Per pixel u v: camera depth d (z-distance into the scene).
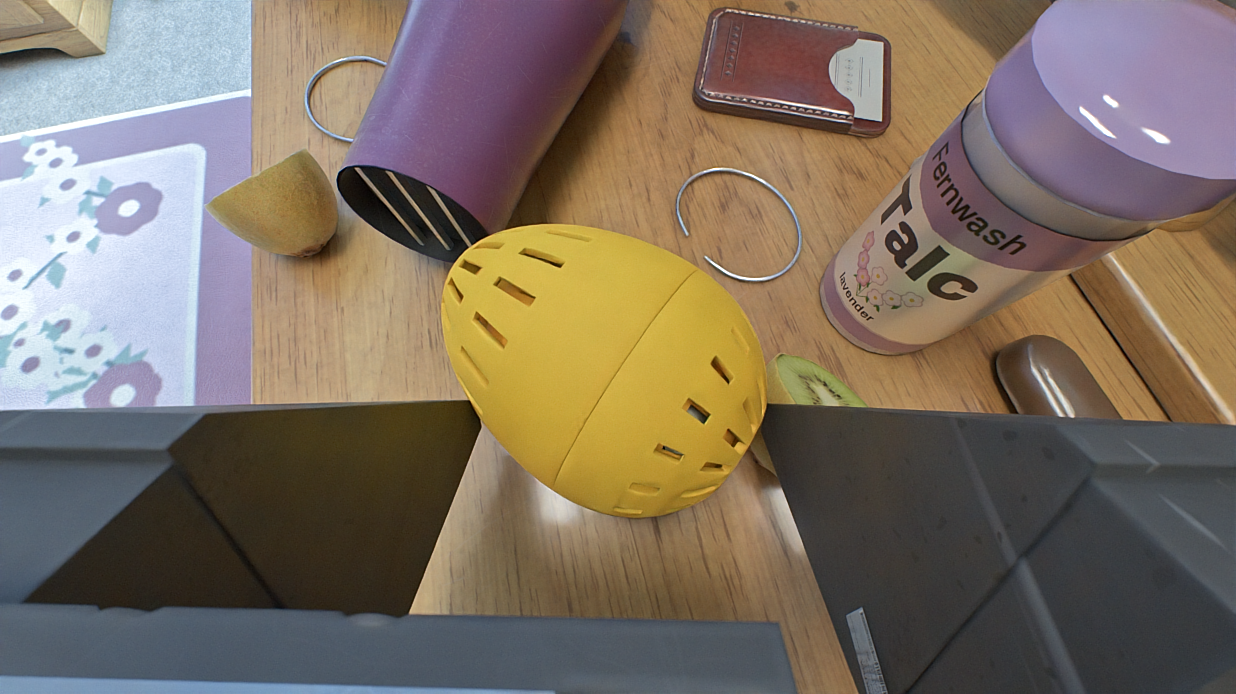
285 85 0.237
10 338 0.983
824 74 0.230
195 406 0.064
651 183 0.217
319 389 0.182
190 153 1.155
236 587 0.052
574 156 0.222
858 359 0.187
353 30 0.251
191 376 0.955
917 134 0.227
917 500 0.066
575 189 0.215
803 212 0.211
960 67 0.243
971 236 0.121
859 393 0.182
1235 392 0.164
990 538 0.053
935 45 0.249
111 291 1.022
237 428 0.051
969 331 0.191
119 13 1.337
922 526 0.065
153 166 1.141
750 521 0.165
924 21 0.255
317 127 0.225
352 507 0.073
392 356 0.187
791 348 0.188
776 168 0.220
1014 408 0.180
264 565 0.055
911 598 0.067
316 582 0.065
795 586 0.158
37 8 1.162
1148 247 0.185
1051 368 0.167
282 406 0.068
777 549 0.162
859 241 0.165
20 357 0.968
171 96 1.227
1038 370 0.167
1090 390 0.164
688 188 0.216
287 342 0.189
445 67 0.145
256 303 0.195
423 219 0.164
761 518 0.166
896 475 0.071
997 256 0.120
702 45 0.239
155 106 1.215
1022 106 0.098
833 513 0.091
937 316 0.150
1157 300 0.176
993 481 0.052
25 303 1.011
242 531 0.052
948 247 0.128
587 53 0.183
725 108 0.228
